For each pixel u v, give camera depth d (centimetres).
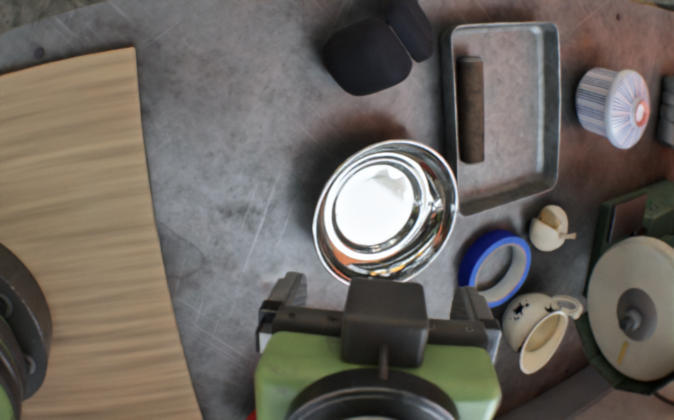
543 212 55.5
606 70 48.1
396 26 35.4
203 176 39.8
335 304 49.6
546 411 70.2
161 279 39.7
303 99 40.6
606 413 71.7
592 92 48.1
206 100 37.6
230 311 45.4
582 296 67.7
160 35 34.3
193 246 41.6
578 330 57.9
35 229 33.8
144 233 37.7
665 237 52.5
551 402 71.9
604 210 60.6
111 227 36.4
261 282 45.5
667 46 57.4
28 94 30.0
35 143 31.6
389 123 44.5
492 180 51.1
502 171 51.2
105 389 41.2
